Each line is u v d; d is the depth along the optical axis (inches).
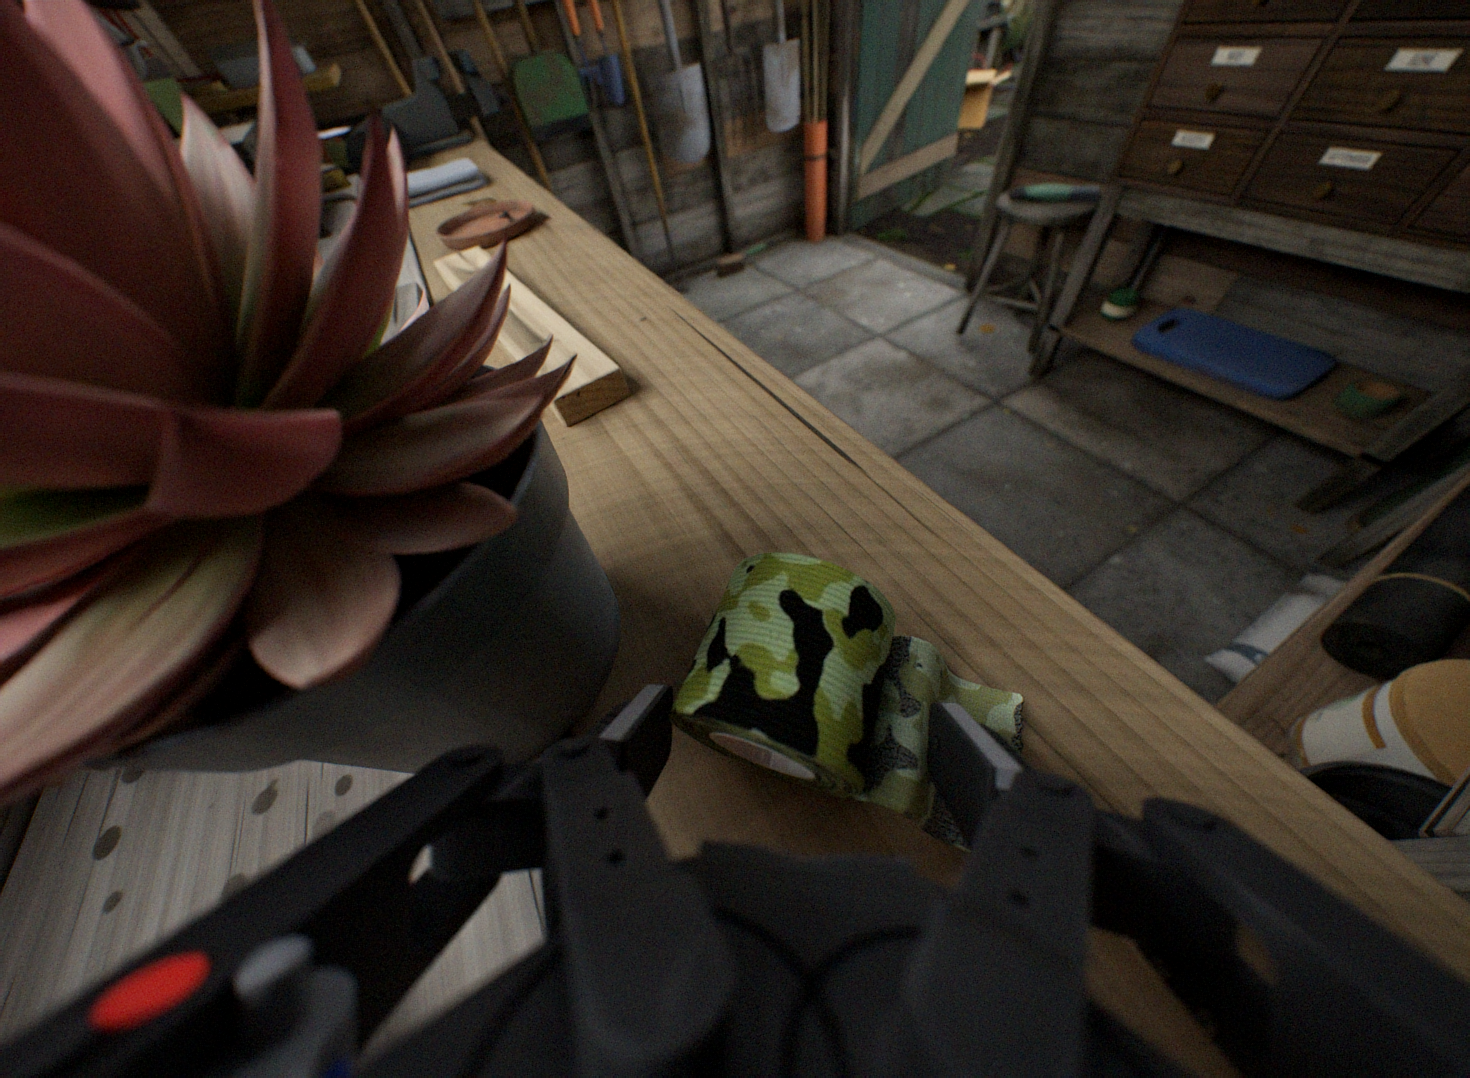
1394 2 28.72
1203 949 2.63
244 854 5.81
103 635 2.82
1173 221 42.68
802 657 4.27
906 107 90.35
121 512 2.61
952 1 82.82
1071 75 54.85
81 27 2.74
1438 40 28.15
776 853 2.52
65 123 2.04
